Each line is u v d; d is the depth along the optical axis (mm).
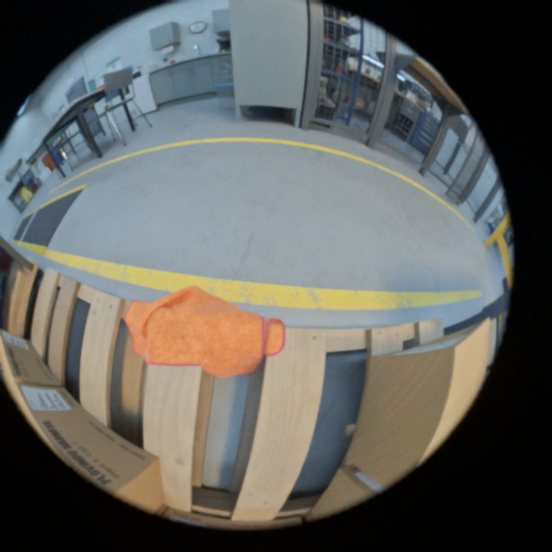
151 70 1189
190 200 527
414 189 620
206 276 395
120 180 666
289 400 170
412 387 76
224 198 522
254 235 447
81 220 549
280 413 161
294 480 80
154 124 1257
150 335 217
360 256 406
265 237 443
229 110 1222
